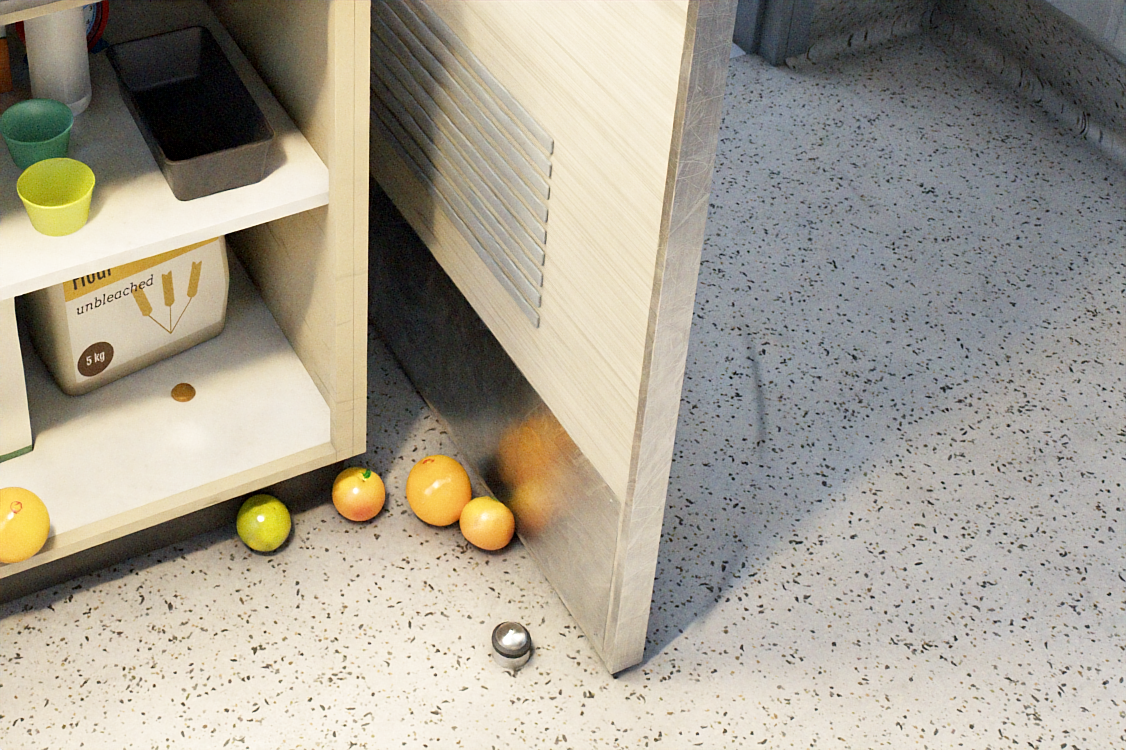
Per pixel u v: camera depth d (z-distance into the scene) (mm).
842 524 2132
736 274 2514
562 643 2001
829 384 2328
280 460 2075
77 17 1966
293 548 2125
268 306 2293
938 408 2287
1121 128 2712
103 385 2177
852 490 2176
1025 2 2842
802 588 2055
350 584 2078
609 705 1932
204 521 2136
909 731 1895
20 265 1819
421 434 2274
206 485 2046
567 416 1903
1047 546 2096
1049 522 2126
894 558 2088
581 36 1675
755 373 2349
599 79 1662
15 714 1943
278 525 2092
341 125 1826
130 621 2043
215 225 1867
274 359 2217
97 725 1929
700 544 2113
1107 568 2067
